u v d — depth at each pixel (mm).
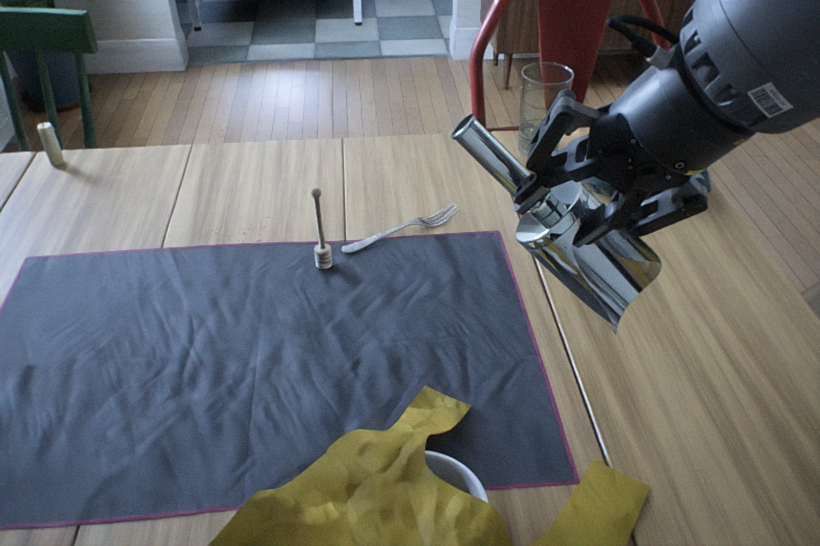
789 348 770
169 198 993
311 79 3040
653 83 443
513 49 2783
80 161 1070
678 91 427
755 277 862
